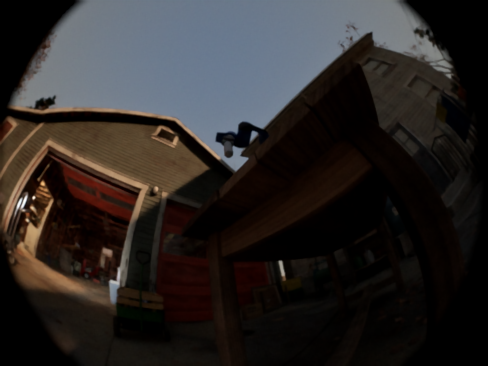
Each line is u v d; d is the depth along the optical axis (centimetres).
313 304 147.9
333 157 26.6
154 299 76.6
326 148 27.7
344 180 23.2
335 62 329.9
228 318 31.1
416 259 59.5
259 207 40.3
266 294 221.3
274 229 33.2
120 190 195.5
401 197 12.0
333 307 97.0
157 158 281.3
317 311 109.7
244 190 34.9
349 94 17.9
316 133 24.6
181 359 36.0
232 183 33.8
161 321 66.4
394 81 173.4
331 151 27.3
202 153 402.5
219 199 37.0
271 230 33.8
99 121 204.3
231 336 26.7
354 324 26.7
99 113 201.5
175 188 271.5
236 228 45.1
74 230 318.3
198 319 150.0
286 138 25.0
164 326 67.2
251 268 283.8
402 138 177.7
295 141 25.7
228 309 33.4
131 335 47.6
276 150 26.9
